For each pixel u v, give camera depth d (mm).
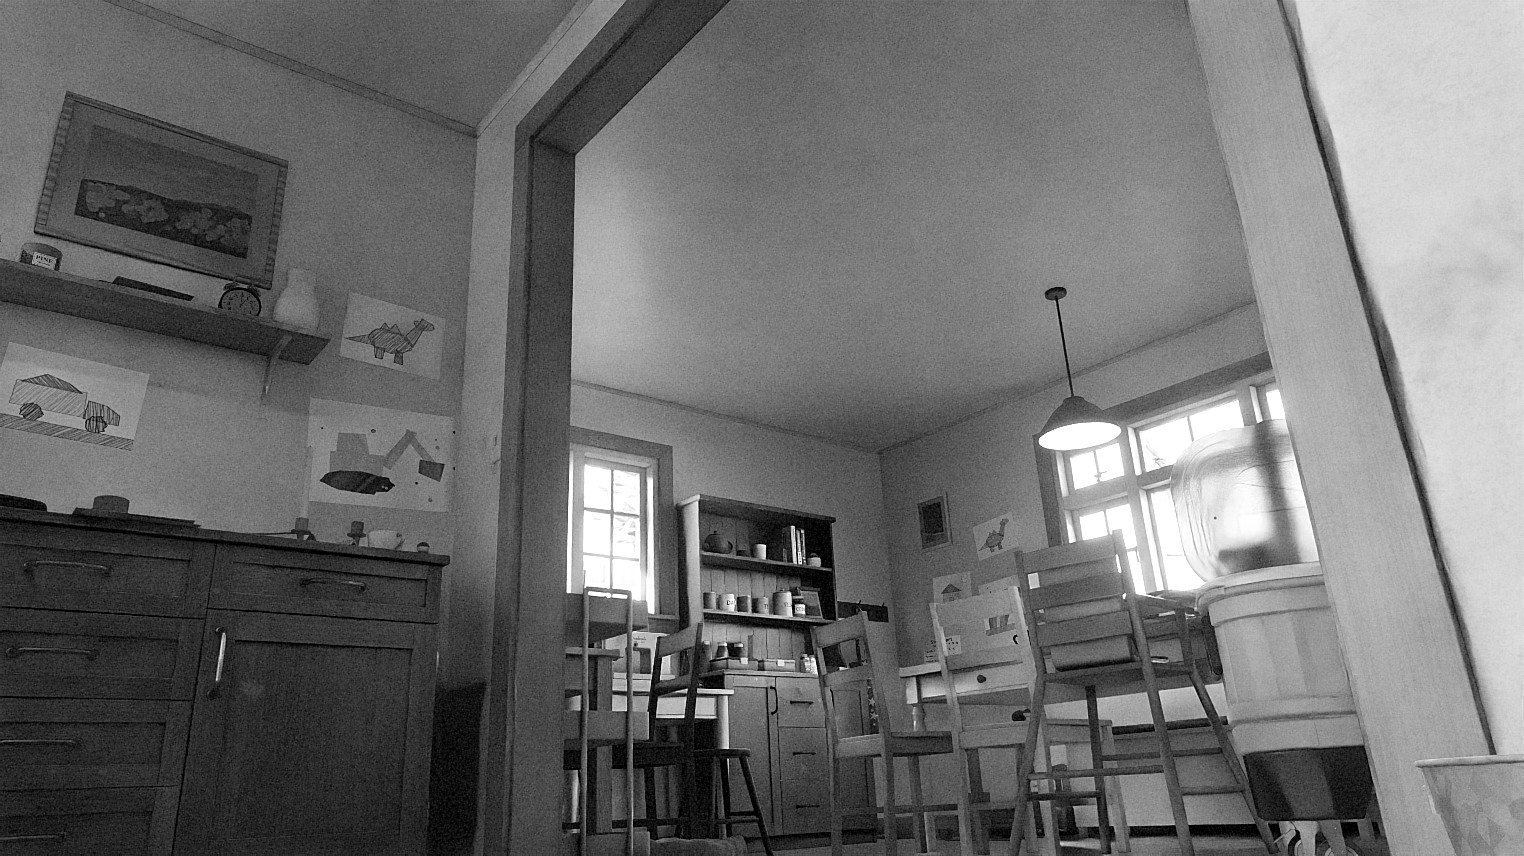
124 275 2628
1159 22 3112
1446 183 1048
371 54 3084
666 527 5558
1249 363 4925
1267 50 1213
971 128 3565
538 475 2696
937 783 5962
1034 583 5685
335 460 2823
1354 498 1045
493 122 3361
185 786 2000
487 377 2994
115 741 1958
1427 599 977
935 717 6064
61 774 1885
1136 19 3095
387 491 2889
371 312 3024
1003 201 4016
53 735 1901
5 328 2428
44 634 1939
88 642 1979
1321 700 2216
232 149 2891
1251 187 1197
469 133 3436
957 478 6273
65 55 2701
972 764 3944
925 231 4203
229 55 2990
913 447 6617
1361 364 1064
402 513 2898
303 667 2207
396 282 3105
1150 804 4504
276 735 2134
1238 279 4736
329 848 2125
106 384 2525
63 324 2507
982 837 3851
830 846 5147
